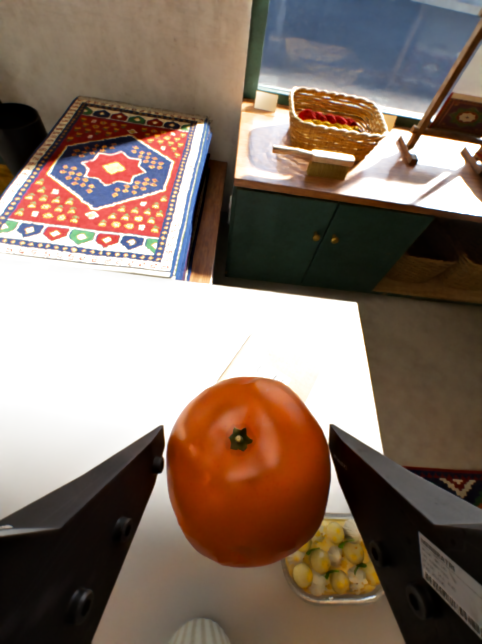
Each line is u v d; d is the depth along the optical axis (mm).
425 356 1349
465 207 1008
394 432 1142
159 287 436
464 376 1322
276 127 1115
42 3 910
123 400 345
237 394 112
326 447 110
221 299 440
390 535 76
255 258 1221
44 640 58
